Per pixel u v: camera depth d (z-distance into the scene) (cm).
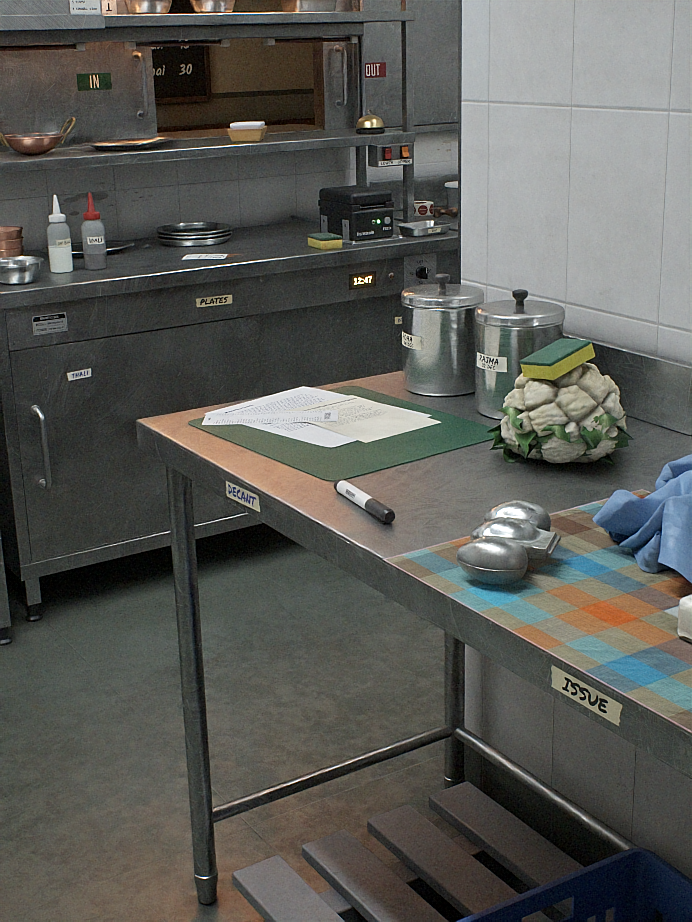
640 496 160.5
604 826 212.3
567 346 169.7
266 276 340.4
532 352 189.1
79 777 261.9
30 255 352.4
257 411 200.4
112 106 362.6
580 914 181.4
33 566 325.5
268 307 343.1
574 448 167.9
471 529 151.5
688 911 178.0
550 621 127.3
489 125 212.5
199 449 183.3
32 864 234.6
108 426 327.6
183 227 376.7
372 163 377.3
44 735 278.1
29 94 349.4
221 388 342.4
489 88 210.8
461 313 202.6
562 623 126.8
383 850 236.2
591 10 188.3
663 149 181.6
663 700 111.8
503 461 175.1
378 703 288.0
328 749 270.0
